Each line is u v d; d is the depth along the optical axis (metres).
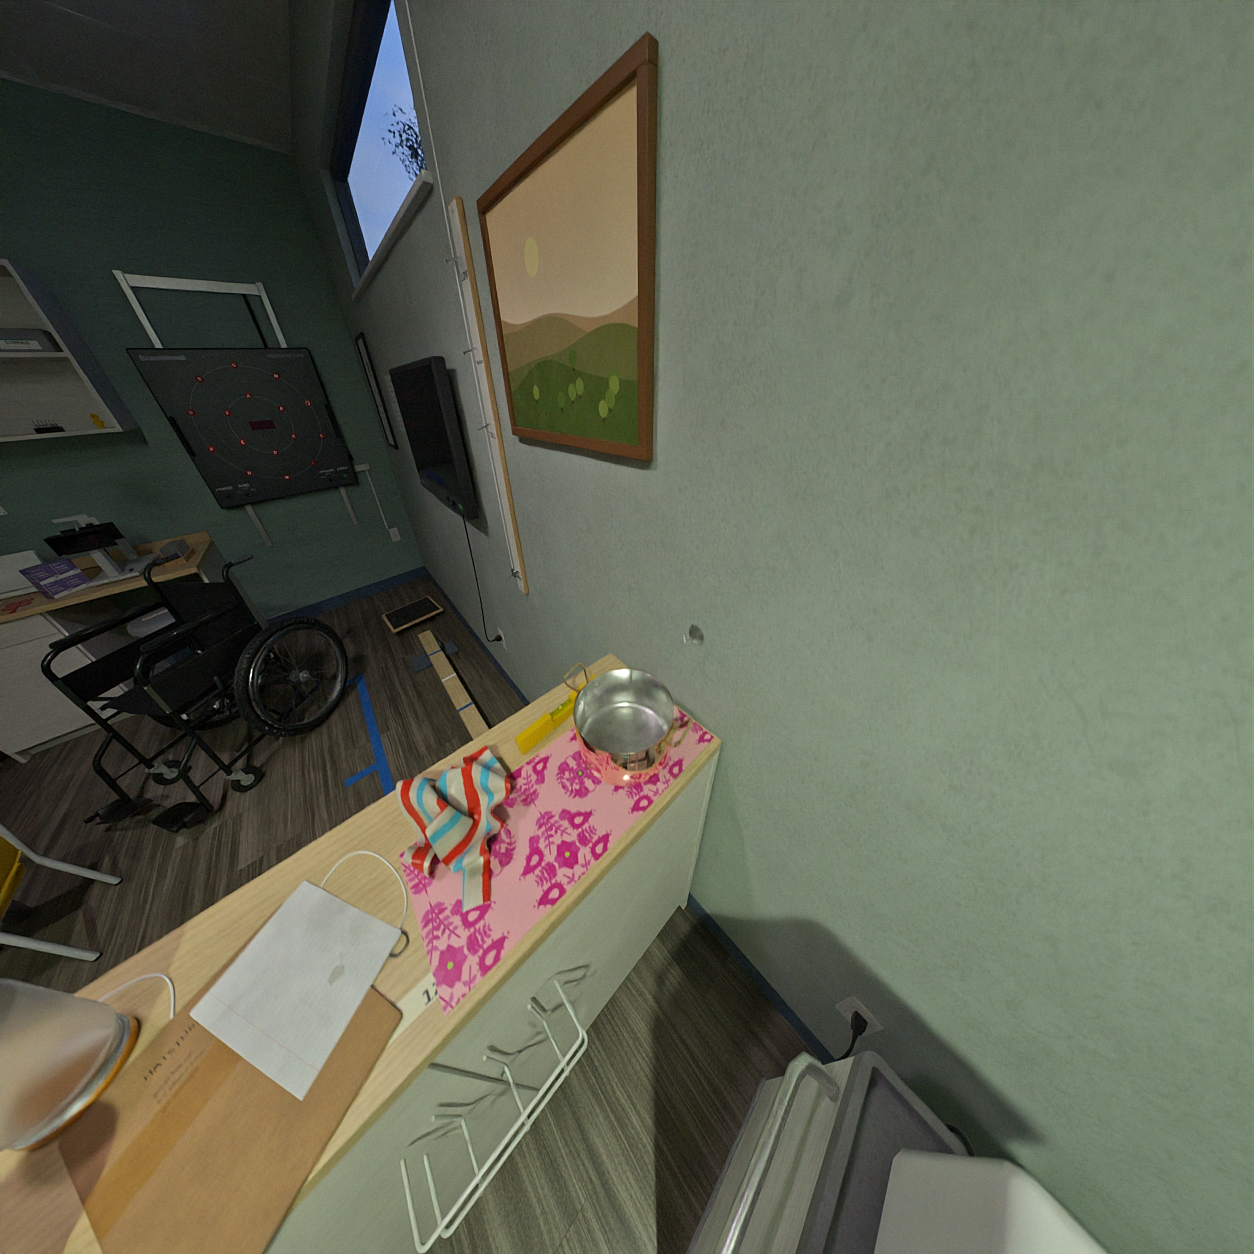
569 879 0.502
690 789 0.698
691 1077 0.879
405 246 1.046
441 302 0.988
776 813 0.671
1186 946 0.282
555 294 0.598
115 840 1.326
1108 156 0.190
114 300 1.606
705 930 1.151
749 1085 0.865
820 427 0.377
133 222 1.563
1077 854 0.325
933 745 0.402
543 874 0.506
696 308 0.431
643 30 0.350
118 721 1.841
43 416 1.570
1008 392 0.259
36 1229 0.258
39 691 1.563
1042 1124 0.453
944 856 0.436
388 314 1.435
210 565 2.001
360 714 1.922
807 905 0.699
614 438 0.622
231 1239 0.259
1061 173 0.204
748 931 0.944
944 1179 0.285
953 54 0.217
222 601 1.531
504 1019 0.480
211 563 2.025
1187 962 0.285
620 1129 0.809
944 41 0.217
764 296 0.368
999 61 0.205
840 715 0.488
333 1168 0.317
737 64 0.305
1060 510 0.260
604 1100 0.848
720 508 0.521
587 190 0.469
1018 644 0.310
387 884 0.489
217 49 1.219
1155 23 0.164
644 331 0.480
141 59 1.226
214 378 1.893
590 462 0.720
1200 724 0.239
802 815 0.618
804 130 0.290
